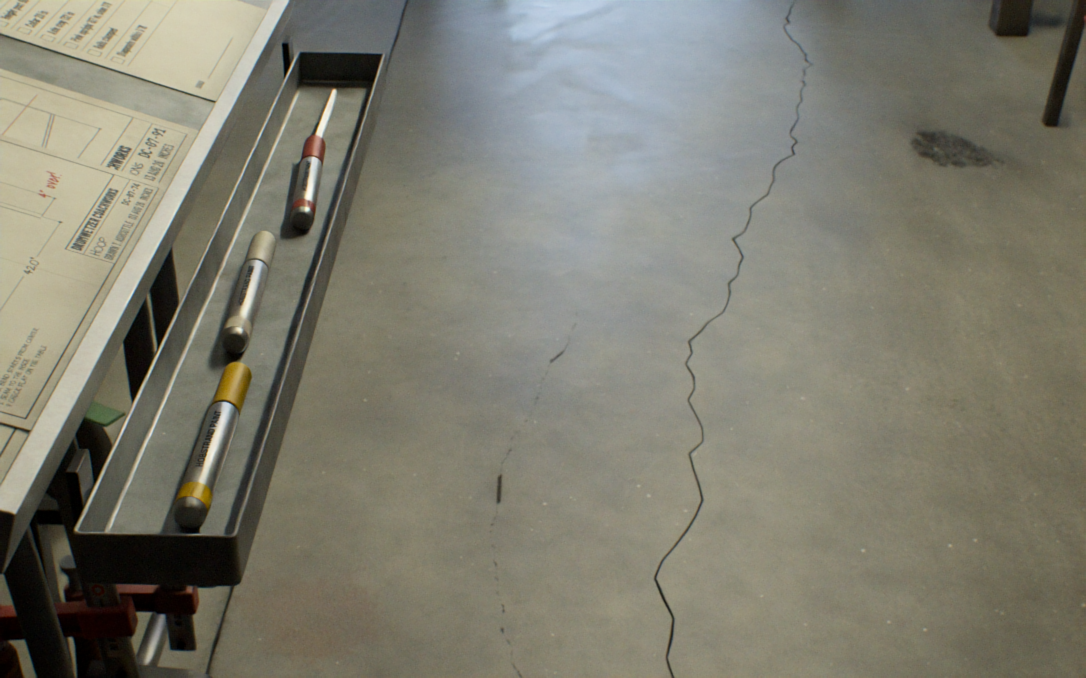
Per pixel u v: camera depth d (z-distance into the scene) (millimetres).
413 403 2802
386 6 4957
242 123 4024
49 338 757
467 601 2304
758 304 3167
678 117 4113
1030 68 4514
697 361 2954
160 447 793
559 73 4410
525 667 2176
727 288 3229
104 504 727
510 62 4489
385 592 2320
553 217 3532
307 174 1067
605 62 4502
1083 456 2681
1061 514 2526
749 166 3819
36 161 906
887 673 2177
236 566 692
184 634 1357
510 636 2235
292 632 2235
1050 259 3377
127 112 1006
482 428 2731
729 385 2876
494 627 2252
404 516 2492
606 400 2822
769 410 2800
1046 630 2266
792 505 2537
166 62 1097
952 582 2363
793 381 2893
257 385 850
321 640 2221
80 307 789
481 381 2875
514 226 3485
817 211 3585
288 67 1241
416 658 2190
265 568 2367
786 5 5036
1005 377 2918
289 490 2552
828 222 3531
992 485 2597
